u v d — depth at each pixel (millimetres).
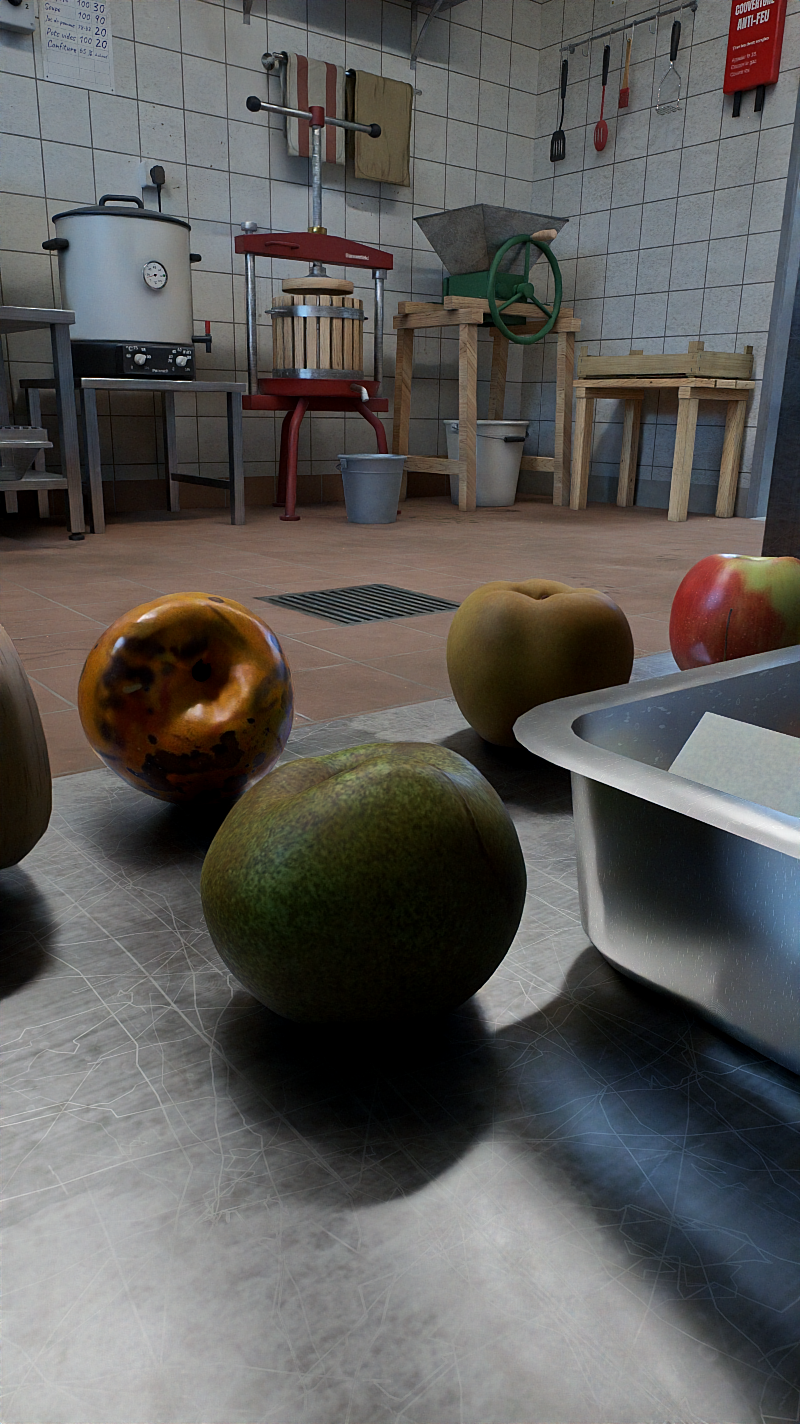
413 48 3440
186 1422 145
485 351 3973
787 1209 185
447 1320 161
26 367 2938
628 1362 155
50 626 1569
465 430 3350
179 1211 182
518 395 4137
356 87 3253
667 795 209
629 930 245
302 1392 149
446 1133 203
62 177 2868
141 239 2597
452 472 3449
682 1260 174
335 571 2142
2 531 2688
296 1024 238
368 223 3509
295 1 3152
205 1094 213
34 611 1678
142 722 328
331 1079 219
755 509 3371
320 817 215
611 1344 158
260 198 3245
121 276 2606
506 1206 185
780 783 249
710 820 198
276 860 214
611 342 3732
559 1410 147
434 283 3742
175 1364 153
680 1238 178
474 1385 151
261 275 3314
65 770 959
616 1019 242
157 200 3047
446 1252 174
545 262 3918
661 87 3384
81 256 2603
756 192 3180
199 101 3049
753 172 3176
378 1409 147
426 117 3544
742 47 3092
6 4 2625
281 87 3143
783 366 3254
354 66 3329
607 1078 221
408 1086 217
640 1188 190
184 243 2713
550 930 283
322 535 2732
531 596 436
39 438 2223
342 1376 152
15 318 2310
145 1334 158
